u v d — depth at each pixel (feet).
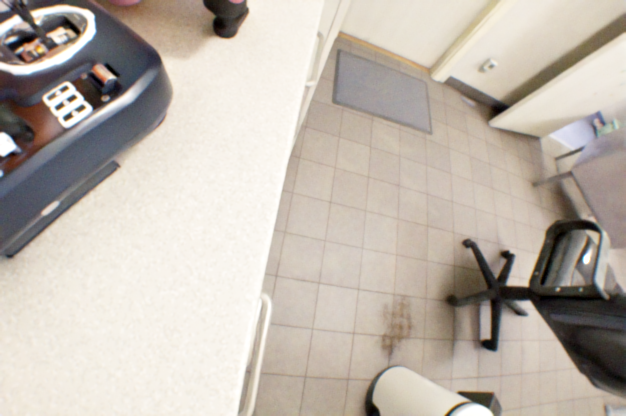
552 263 2.565
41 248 0.363
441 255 4.093
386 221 3.988
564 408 3.900
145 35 0.539
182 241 0.435
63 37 0.351
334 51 4.868
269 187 0.511
